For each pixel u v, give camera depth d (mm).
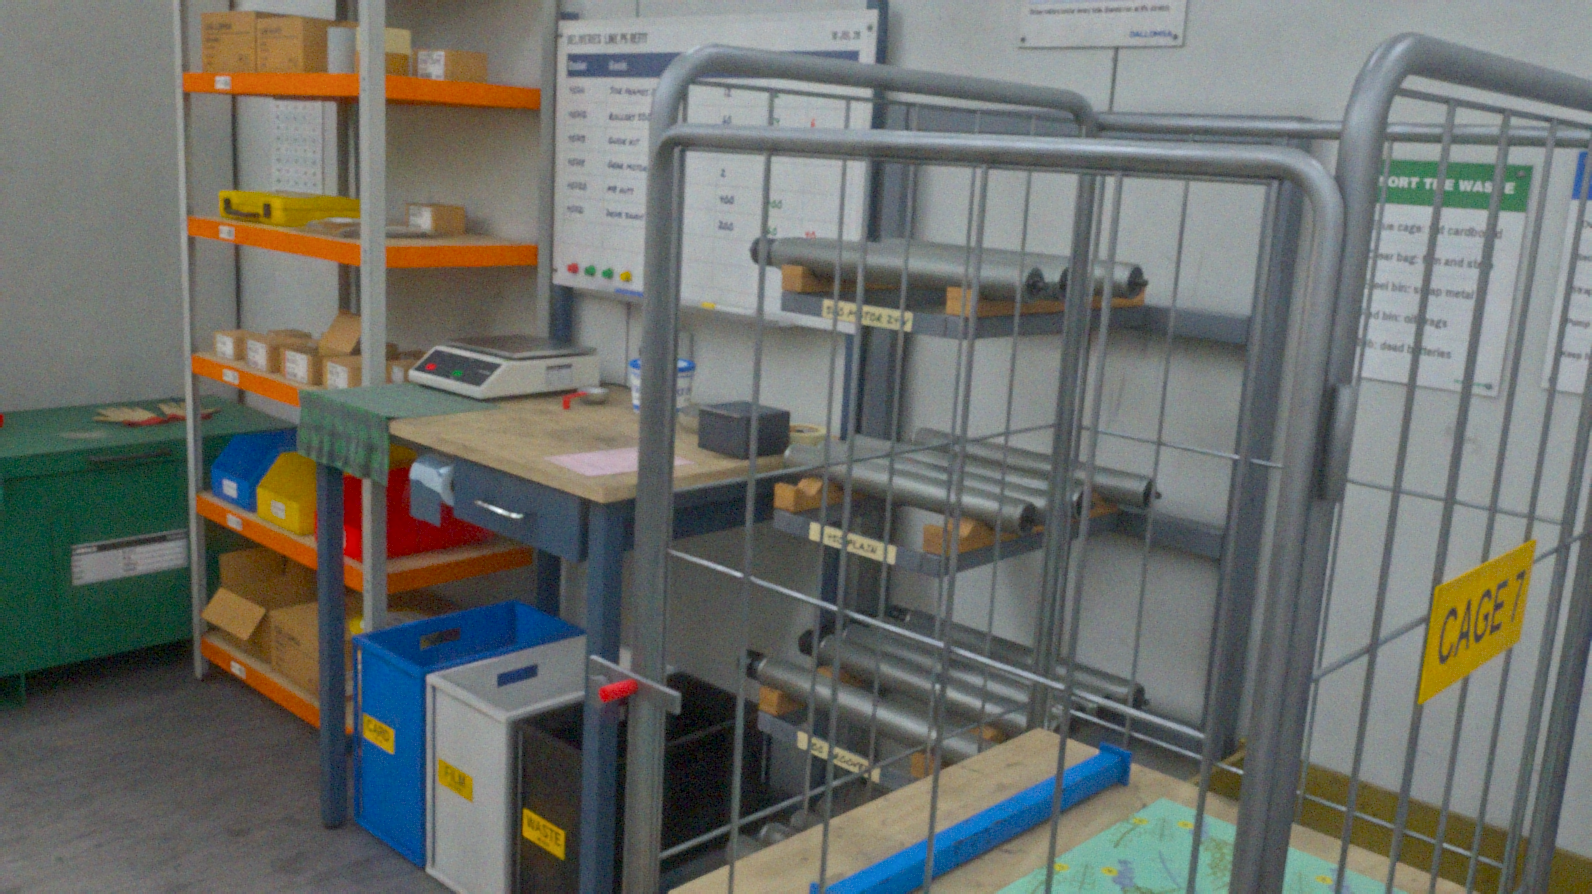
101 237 3975
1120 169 784
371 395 2762
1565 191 1761
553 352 2843
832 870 1258
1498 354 1832
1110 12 2165
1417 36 730
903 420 2545
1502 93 847
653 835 1133
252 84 3127
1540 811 1250
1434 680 934
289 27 3057
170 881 2699
